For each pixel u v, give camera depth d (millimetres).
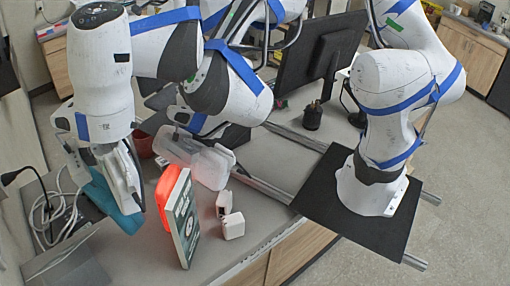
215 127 611
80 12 304
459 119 3013
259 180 774
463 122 2977
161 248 643
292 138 919
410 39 503
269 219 715
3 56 1145
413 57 462
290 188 787
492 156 2587
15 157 1074
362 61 473
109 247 633
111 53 324
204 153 639
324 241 1640
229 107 513
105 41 311
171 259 626
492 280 1637
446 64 470
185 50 400
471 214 2056
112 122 381
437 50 471
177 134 601
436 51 471
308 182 769
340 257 1804
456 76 472
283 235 1068
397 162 593
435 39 470
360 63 476
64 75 2667
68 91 2794
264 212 729
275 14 519
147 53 396
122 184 394
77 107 362
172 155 670
